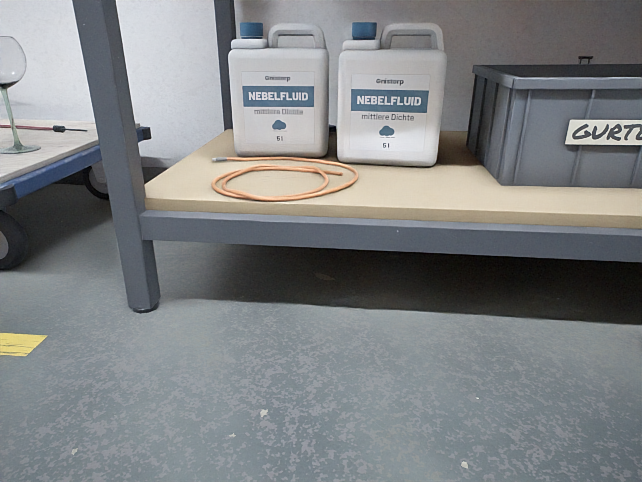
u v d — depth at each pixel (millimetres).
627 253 675
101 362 681
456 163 943
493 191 779
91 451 539
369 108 882
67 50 1306
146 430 566
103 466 520
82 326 763
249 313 796
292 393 622
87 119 1375
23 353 701
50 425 574
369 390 627
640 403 610
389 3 1178
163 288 874
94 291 864
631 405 606
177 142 1373
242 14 1223
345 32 1214
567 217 689
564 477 509
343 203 725
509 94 768
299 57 899
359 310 805
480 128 960
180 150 1381
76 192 1386
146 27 1260
